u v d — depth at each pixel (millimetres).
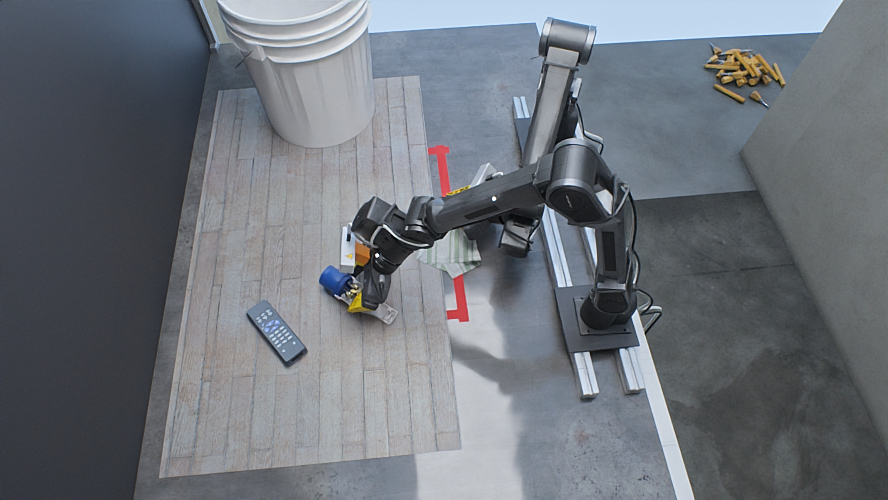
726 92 2389
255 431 951
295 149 1286
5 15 683
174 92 1205
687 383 1722
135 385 936
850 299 1701
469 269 1117
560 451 935
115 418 865
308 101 1153
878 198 1561
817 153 1786
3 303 645
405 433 950
